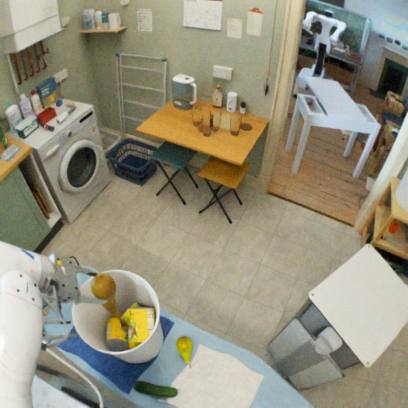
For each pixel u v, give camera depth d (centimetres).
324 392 144.9
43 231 199.7
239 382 82.7
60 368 150.0
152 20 187.1
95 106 281.3
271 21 152.7
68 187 206.5
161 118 205.5
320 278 204.5
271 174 250.6
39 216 190.7
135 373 83.4
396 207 160.8
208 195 257.8
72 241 220.4
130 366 85.0
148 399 77.2
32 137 176.9
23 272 35.0
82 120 198.5
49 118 188.8
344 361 97.3
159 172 275.9
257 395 79.2
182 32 186.2
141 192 258.3
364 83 458.0
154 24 189.3
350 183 274.9
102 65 242.3
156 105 250.7
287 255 218.5
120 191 258.6
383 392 136.5
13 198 161.4
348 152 297.6
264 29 159.2
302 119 350.9
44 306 97.5
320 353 89.5
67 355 84.6
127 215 240.5
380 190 196.8
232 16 161.4
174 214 242.8
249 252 220.1
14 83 169.6
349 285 107.4
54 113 191.1
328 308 101.1
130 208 245.7
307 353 100.2
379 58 405.3
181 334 94.5
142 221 236.9
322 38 324.9
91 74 253.8
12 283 31.8
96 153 224.4
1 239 158.3
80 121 196.9
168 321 97.6
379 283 107.1
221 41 179.5
